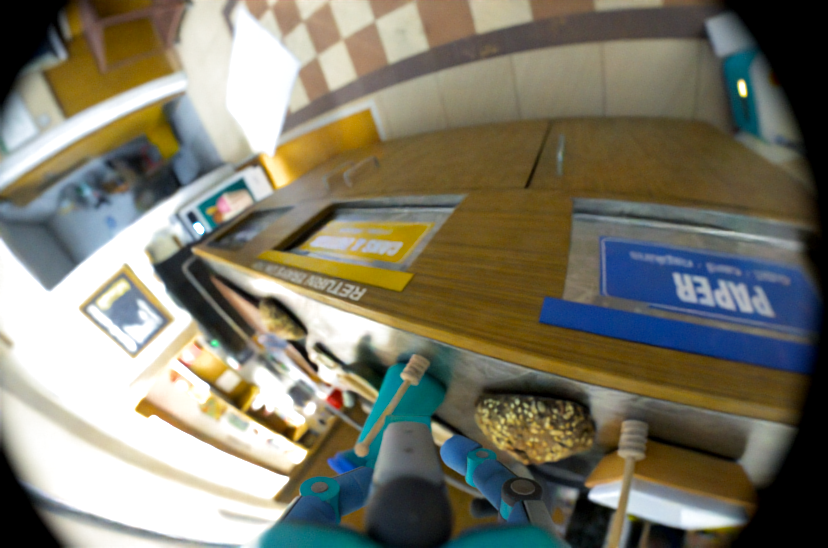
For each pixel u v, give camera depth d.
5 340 0.797
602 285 0.209
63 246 2.550
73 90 0.954
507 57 0.699
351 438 0.693
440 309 0.218
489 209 0.336
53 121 0.911
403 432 0.062
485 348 0.182
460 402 0.284
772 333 0.098
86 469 1.020
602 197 0.278
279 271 0.373
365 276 0.299
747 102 0.269
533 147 0.495
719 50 0.278
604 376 0.130
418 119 1.056
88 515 0.731
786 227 0.126
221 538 1.624
